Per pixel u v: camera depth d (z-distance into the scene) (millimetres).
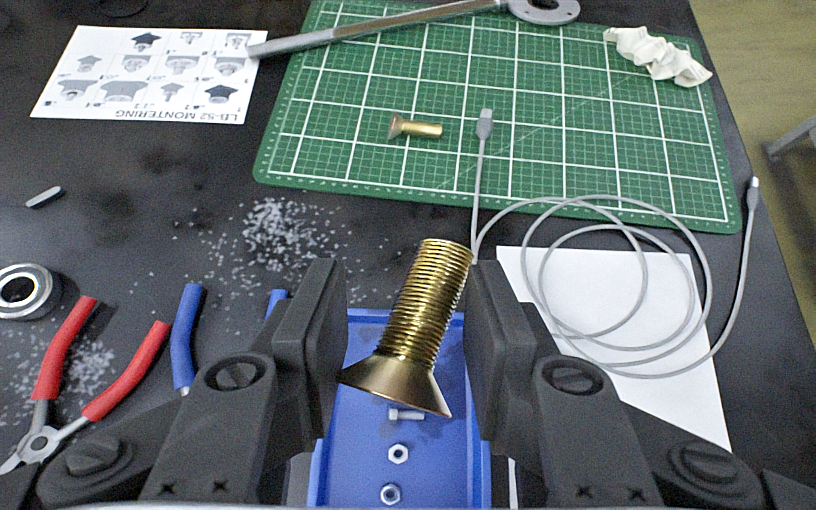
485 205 409
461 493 308
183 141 429
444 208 410
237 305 362
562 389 71
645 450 64
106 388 329
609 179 428
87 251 376
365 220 401
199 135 432
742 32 1878
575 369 75
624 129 455
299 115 445
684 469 60
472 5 500
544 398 67
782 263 401
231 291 367
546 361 76
